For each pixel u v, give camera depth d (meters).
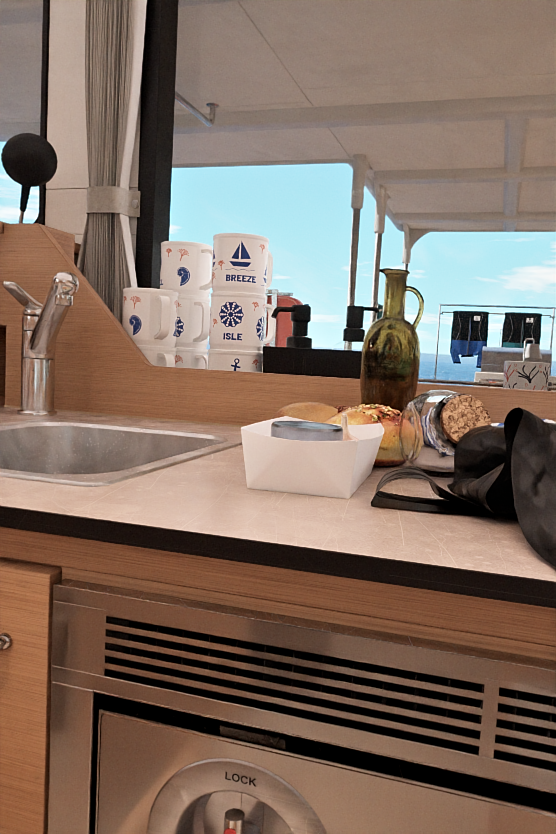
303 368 1.038
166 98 1.282
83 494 0.496
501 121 2.967
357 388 0.947
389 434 0.680
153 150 1.261
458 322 7.287
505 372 1.307
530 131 3.073
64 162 1.322
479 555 0.392
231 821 0.410
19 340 1.102
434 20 2.125
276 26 2.219
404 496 0.546
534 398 0.880
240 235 1.038
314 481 0.531
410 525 0.456
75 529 0.433
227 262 1.045
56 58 1.311
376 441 0.564
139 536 0.420
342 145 3.421
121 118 1.240
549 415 0.877
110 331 1.053
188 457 0.674
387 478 0.516
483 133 3.133
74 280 0.828
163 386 1.033
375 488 0.580
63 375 1.083
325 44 2.328
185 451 0.878
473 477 0.585
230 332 1.052
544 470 0.447
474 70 2.469
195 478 0.581
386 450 0.679
